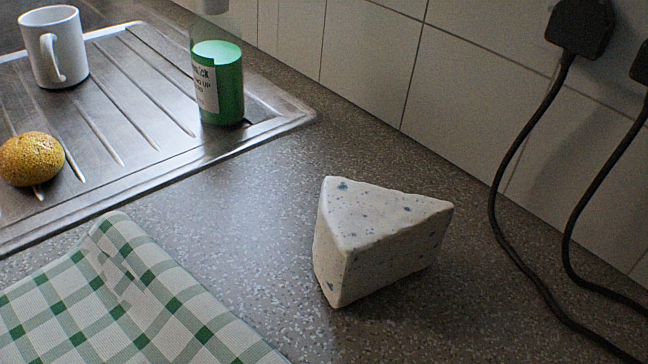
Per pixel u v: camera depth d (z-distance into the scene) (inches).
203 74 18.51
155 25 29.61
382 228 12.07
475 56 16.41
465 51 16.66
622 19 11.18
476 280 14.21
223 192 16.72
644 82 10.70
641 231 13.63
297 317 12.69
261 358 10.89
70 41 21.17
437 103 18.70
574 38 11.80
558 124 14.81
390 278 13.35
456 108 18.04
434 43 17.62
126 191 16.10
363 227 12.02
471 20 15.92
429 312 13.11
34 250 13.65
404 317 12.93
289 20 24.10
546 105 13.59
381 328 12.58
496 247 15.47
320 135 20.28
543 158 15.77
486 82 16.48
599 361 11.84
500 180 16.09
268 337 12.10
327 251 12.32
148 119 20.60
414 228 12.40
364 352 11.93
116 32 28.97
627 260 14.38
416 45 18.35
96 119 20.31
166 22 30.11
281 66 25.75
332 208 12.54
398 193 13.29
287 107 21.86
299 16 23.34
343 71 22.43
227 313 11.96
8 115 20.11
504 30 15.06
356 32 20.69
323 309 12.98
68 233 14.40
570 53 12.22
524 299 13.66
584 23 11.40
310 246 14.93
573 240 15.99
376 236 11.83
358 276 12.07
